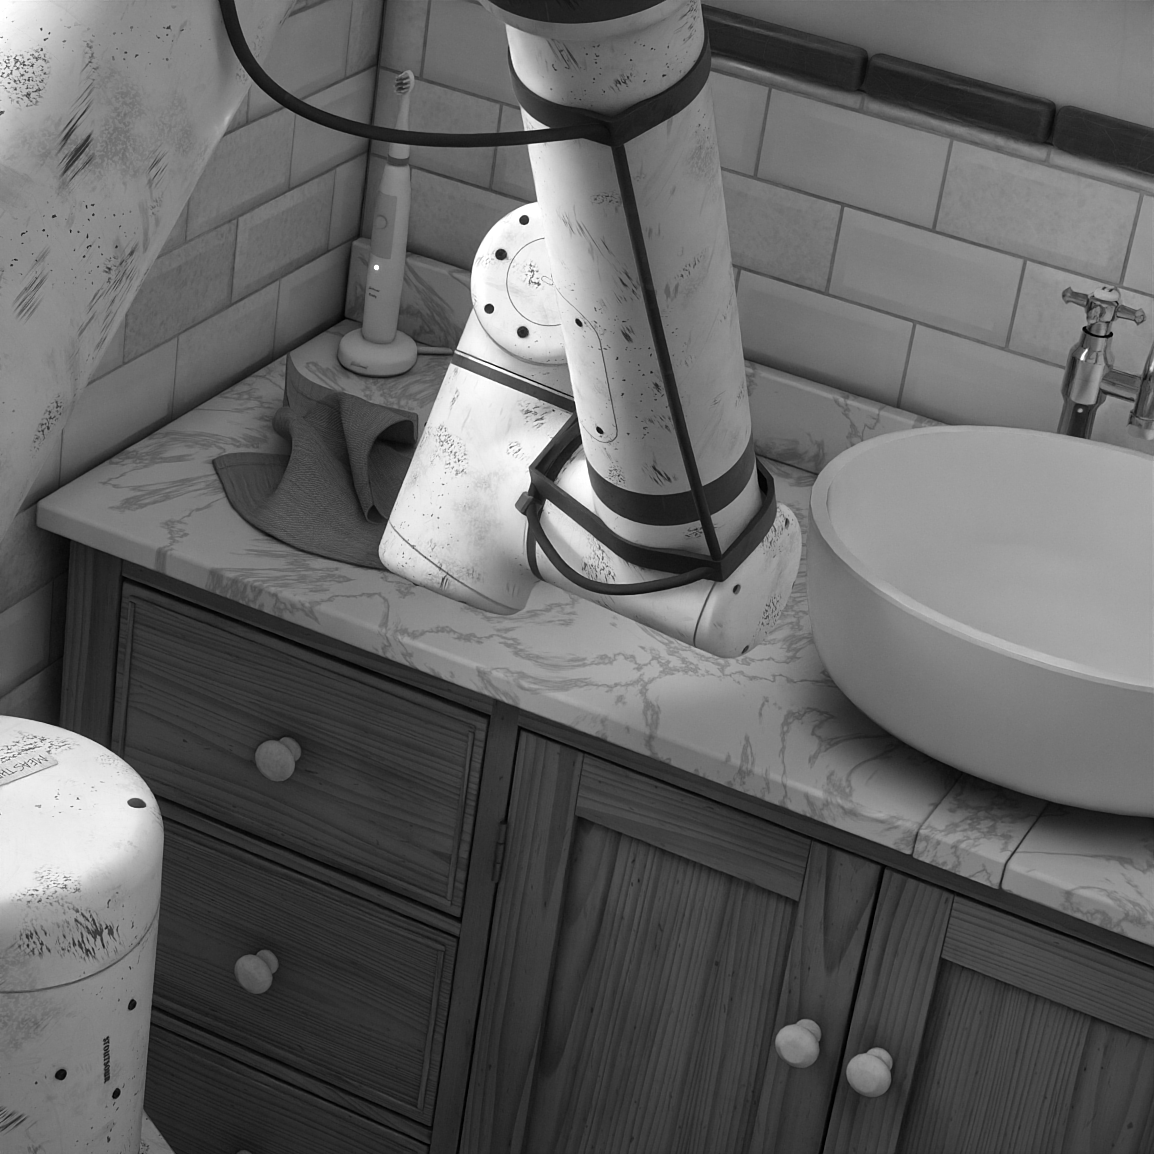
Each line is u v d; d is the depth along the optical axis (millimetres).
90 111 1327
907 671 1903
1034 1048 1968
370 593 2087
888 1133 2038
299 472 2162
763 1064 2075
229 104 1382
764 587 1763
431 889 2143
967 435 2136
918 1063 2015
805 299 2325
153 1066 2340
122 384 2215
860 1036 2018
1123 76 2152
